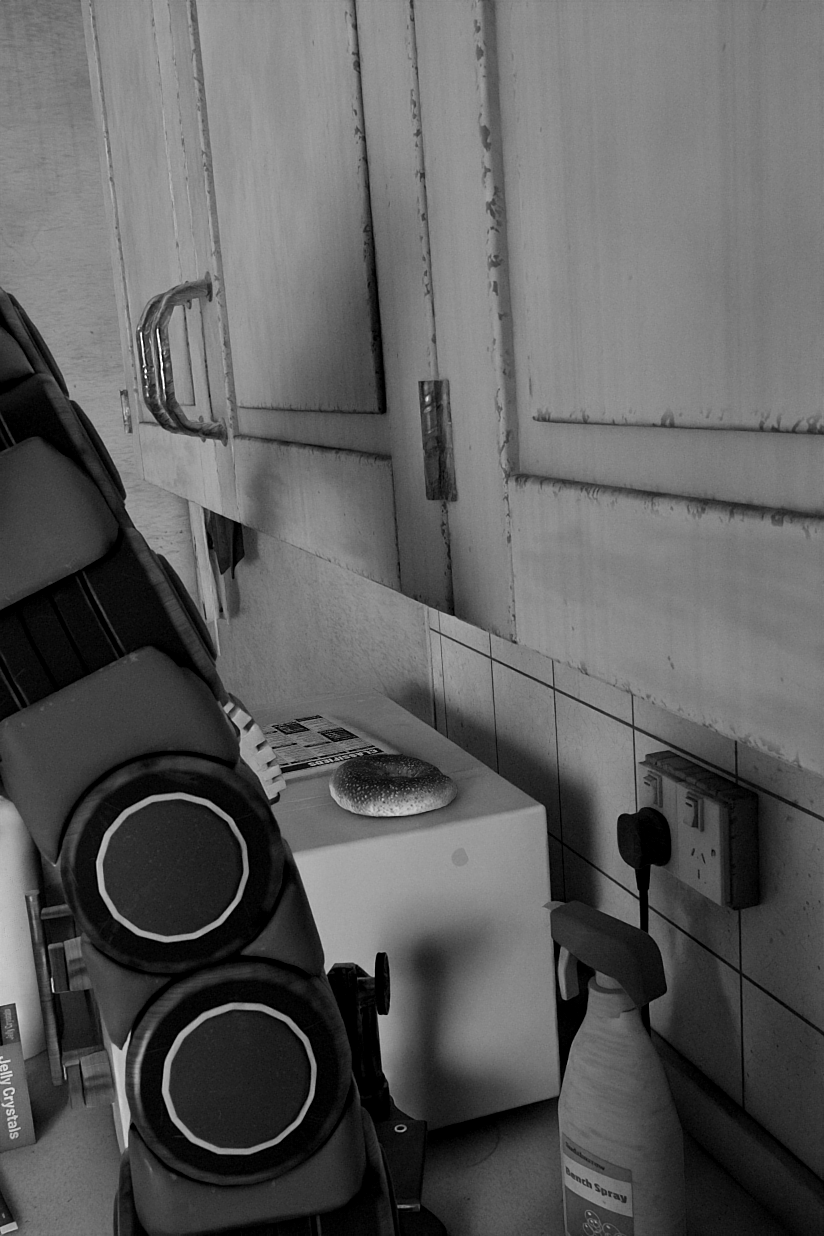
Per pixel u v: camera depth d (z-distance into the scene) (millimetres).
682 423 335
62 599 331
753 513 308
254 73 691
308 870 977
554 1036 1078
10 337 380
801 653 297
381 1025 1021
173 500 3073
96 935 323
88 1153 1083
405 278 509
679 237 324
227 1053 324
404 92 482
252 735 734
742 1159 972
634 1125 853
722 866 912
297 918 337
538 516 423
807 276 279
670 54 316
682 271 325
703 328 319
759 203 291
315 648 2093
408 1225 934
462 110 434
